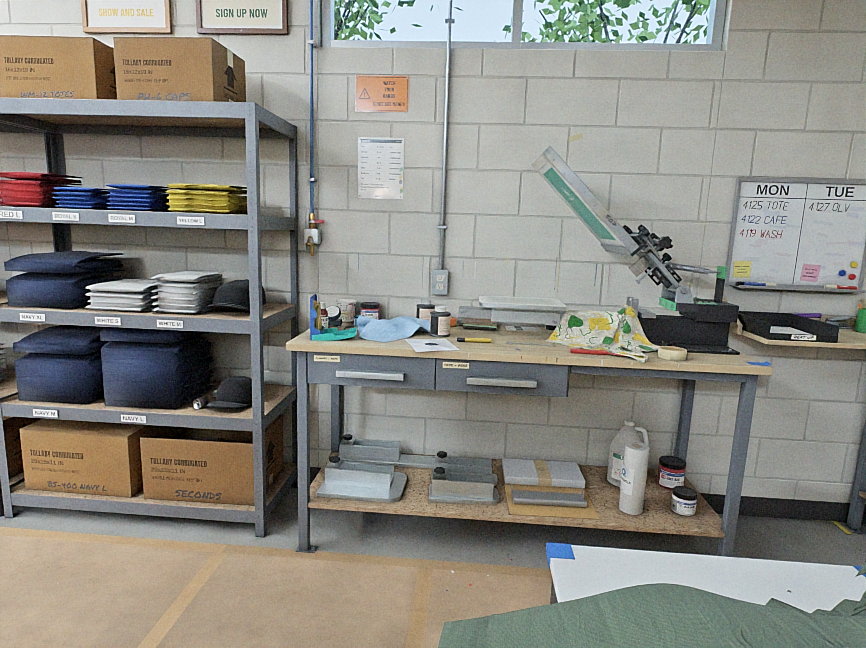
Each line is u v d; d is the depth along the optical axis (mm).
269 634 1813
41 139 2653
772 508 2680
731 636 427
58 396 2378
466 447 2753
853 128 2364
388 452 2604
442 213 2542
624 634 446
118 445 2387
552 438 2710
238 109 2067
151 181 2646
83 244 2728
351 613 1924
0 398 2427
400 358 2081
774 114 2379
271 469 2580
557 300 2374
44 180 2306
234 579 2085
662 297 2355
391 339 2203
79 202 2222
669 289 2300
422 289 2633
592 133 2451
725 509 2123
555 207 2518
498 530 2488
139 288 2278
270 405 2451
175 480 2397
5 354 2865
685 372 2021
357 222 2602
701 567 996
